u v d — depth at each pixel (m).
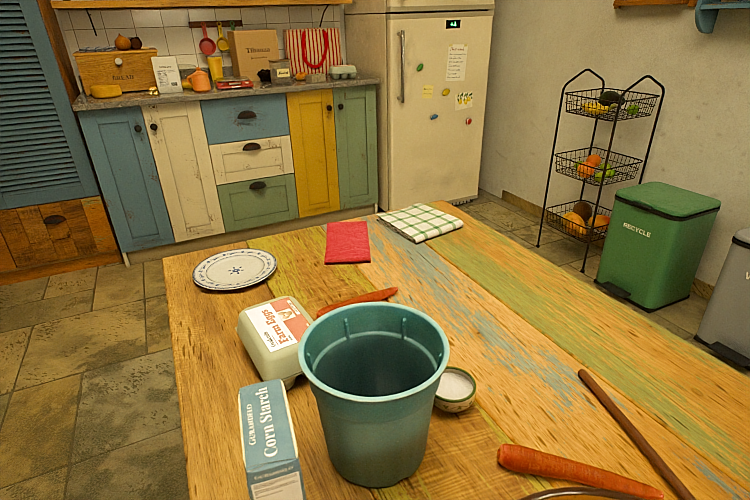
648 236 1.983
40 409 1.658
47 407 1.665
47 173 2.289
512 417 0.601
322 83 2.565
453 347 0.728
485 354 0.712
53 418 1.619
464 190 3.200
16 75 2.094
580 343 0.729
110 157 2.312
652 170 2.283
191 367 0.702
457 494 0.507
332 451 0.516
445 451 0.557
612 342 0.729
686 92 2.060
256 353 0.643
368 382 0.602
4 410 1.660
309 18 2.943
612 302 0.827
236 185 2.636
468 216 1.187
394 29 2.515
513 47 2.949
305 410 0.620
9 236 2.330
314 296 0.869
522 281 0.898
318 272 0.950
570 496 0.383
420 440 0.503
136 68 2.400
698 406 0.610
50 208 2.355
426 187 3.050
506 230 2.892
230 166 2.585
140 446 1.502
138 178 2.408
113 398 1.696
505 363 0.693
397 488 0.515
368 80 2.667
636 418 0.595
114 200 2.395
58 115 2.208
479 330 0.765
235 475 0.536
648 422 0.589
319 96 2.629
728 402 0.615
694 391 0.633
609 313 0.798
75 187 2.364
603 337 0.741
